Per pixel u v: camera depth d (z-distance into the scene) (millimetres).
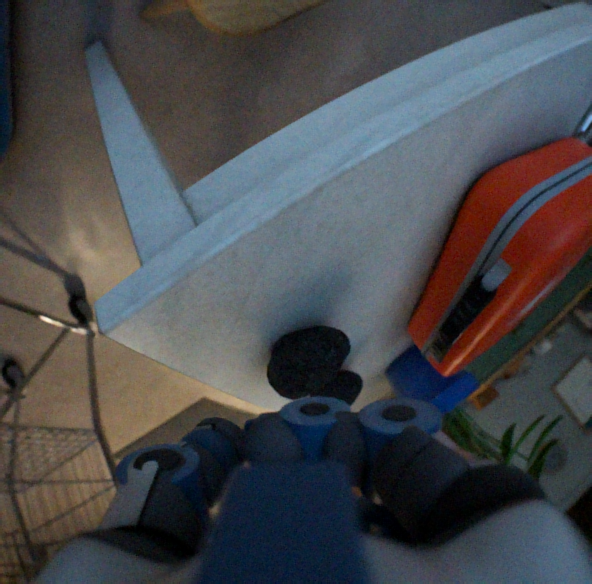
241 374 260
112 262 1001
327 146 161
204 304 174
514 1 908
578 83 196
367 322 317
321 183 154
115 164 257
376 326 340
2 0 311
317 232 178
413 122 155
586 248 261
